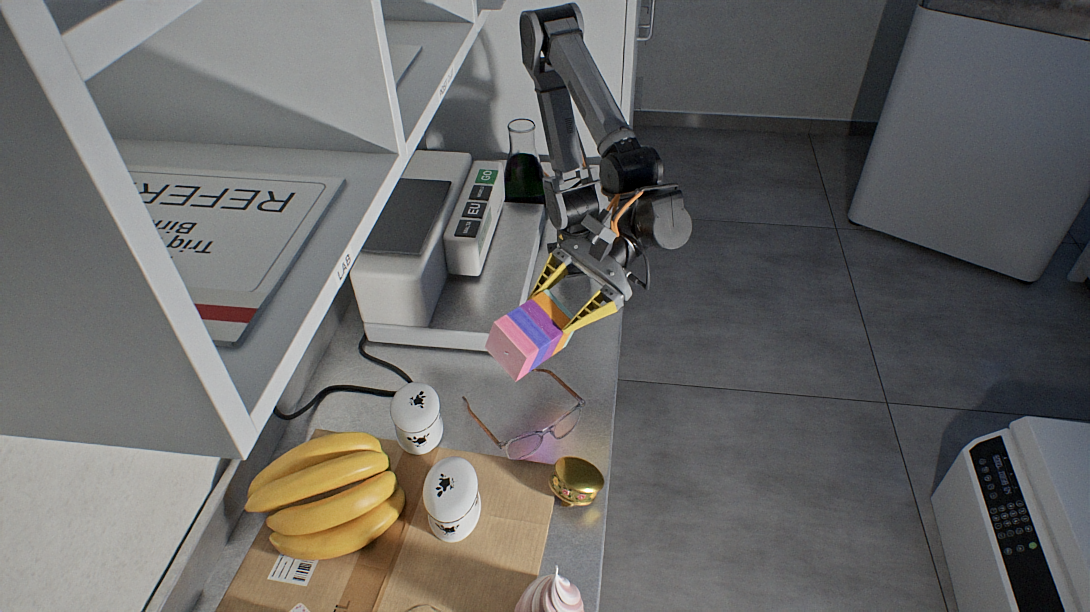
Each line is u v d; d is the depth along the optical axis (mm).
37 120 222
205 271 426
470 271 1137
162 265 274
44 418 343
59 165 234
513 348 901
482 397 1025
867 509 1887
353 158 534
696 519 1869
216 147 548
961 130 2389
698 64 3268
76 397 327
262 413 360
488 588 806
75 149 228
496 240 1234
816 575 1751
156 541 751
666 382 2232
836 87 3261
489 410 1007
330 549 813
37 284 276
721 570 1763
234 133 544
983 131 2350
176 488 779
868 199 2732
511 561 830
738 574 1754
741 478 1963
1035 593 1437
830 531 1840
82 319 288
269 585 811
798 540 1822
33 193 244
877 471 1977
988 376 2239
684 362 2296
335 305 1120
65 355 306
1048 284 2571
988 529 1586
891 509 1887
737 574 1754
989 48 2206
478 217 1130
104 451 665
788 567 1767
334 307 1117
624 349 2342
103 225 250
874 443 2048
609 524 1861
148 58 509
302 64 497
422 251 1042
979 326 2410
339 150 543
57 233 256
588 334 1121
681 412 2140
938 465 1990
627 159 924
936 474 1968
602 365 1070
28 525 584
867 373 2253
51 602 615
